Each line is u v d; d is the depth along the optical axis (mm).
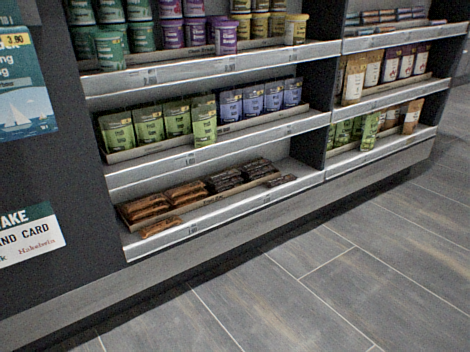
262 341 956
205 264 1165
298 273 1174
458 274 1160
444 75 1484
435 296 1082
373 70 1277
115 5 721
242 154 1209
